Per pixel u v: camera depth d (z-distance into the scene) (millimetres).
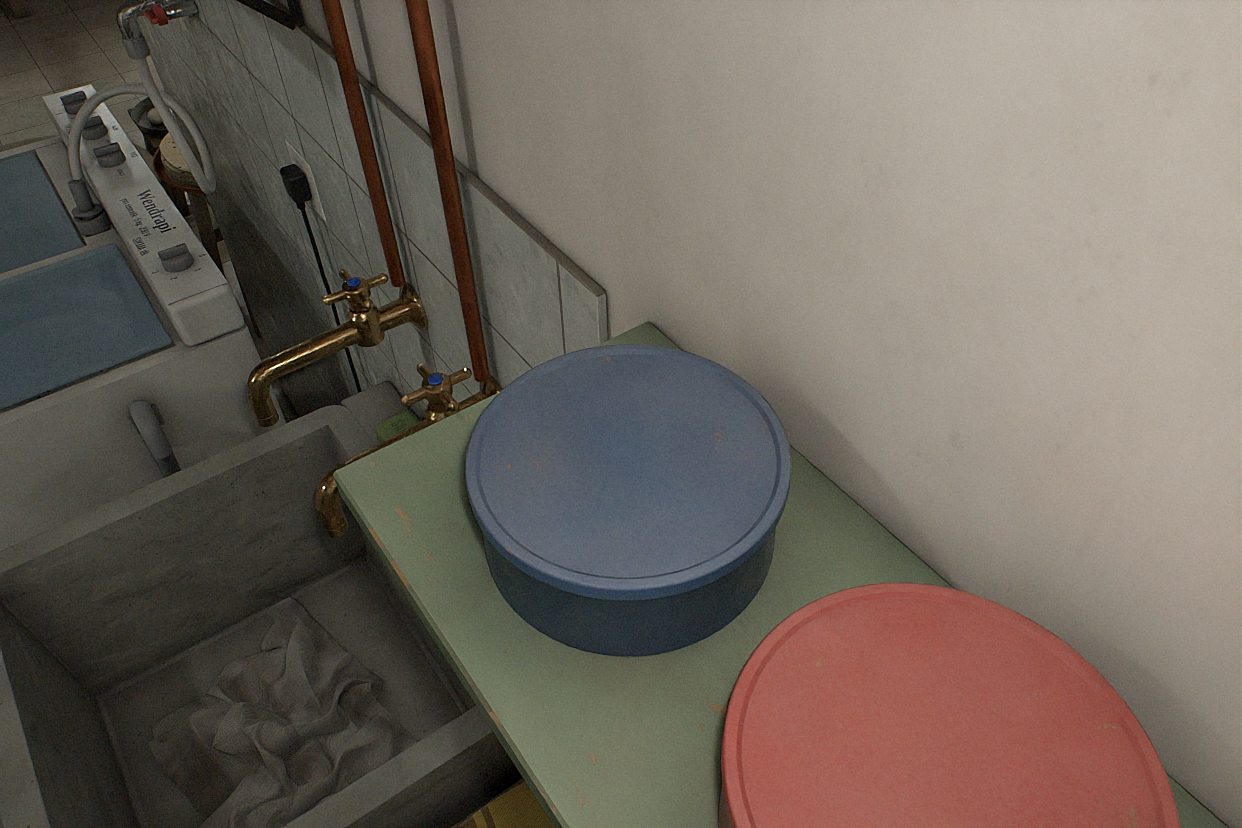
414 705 1264
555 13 537
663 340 586
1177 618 357
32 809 897
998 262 353
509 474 433
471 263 815
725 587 418
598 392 470
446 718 1250
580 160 589
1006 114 322
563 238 659
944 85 338
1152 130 284
